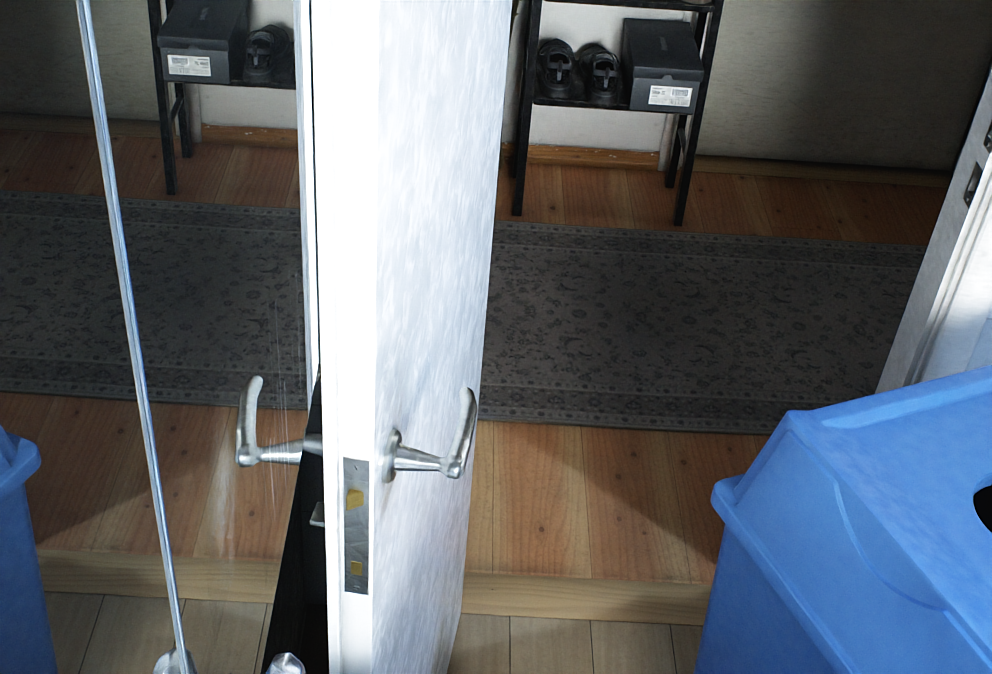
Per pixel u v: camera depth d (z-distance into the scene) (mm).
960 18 3286
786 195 3456
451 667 2115
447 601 1849
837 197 3466
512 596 2235
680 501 2468
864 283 3122
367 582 1058
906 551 1246
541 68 3150
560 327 2893
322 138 773
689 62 3017
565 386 2724
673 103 3045
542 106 3410
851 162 3579
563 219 3282
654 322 2934
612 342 2862
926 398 1476
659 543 2374
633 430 2629
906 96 3438
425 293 1100
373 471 971
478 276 1544
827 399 2744
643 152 3490
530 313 2931
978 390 1510
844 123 3497
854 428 1447
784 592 1402
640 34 3132
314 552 2115
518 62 3325
